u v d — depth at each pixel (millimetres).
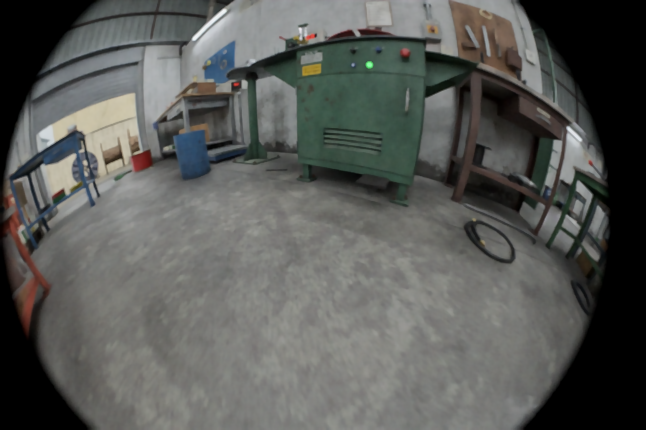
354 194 786
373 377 178
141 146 2177
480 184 858
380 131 604
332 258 430
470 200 788
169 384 129
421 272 365
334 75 574
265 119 1721
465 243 443
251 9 949
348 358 215
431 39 526
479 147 615
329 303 316
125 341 158
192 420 87
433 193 843
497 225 528
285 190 826
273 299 324
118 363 107
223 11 1008
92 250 355
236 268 394
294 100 1433
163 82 1988
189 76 2088
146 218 602
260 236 510
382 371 184
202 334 236
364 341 239
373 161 683
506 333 140
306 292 341
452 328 217
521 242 385
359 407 136
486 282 286
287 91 1416
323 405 145
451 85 503
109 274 291
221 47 1454
